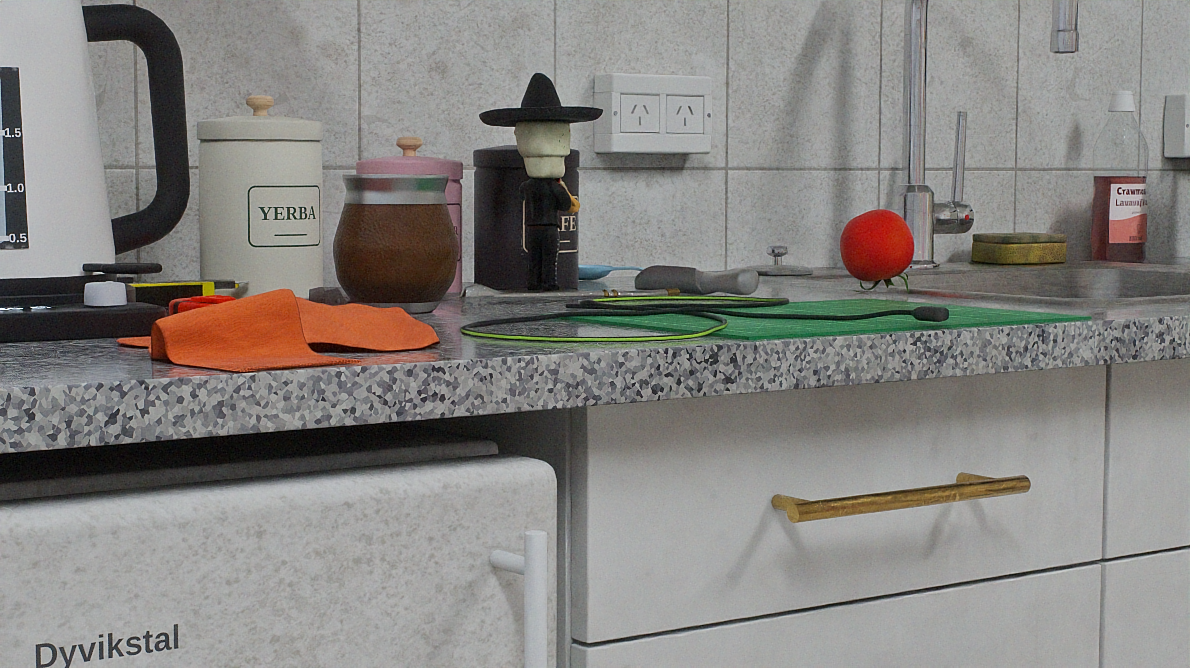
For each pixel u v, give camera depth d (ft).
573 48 6.039
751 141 6.461
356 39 5.617
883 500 4.097
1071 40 5.978
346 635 3.432
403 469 3.543
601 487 3.863
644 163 6.222
